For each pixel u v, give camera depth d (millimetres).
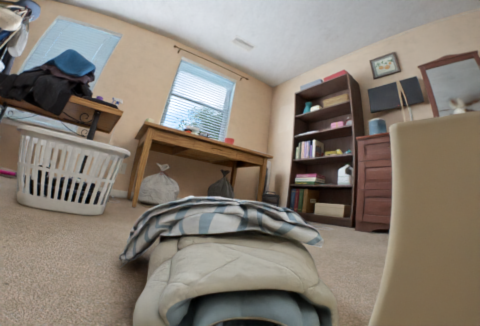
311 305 208
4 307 102
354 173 1609
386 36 1774
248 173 2902
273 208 431
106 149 827
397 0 1249
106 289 266
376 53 1904
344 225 1569
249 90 3115
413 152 85
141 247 351
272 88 3456
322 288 216
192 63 2545
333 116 2218
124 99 1994
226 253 260
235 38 2310
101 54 1870
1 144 1186
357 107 1861
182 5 1792
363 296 326
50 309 154
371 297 317
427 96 1397
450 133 71
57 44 1545
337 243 894
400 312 62
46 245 350
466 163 62
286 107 3036
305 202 1994
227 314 173
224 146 1891
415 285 64
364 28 1762
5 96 667
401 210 83
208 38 2354
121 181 1900
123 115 1978
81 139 737
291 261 248
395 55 1679
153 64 2222
